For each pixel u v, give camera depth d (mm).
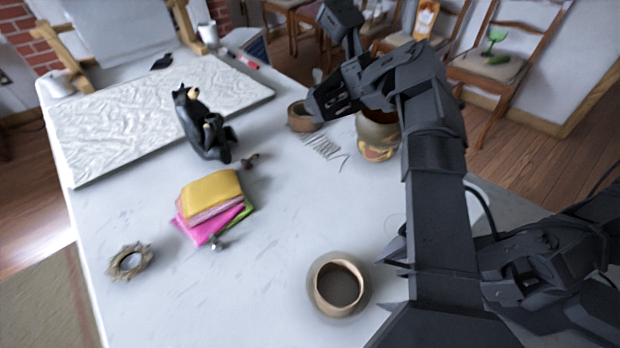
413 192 201
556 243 256
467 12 1864
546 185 1541
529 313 500
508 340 146
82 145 727
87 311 1131
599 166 1632
